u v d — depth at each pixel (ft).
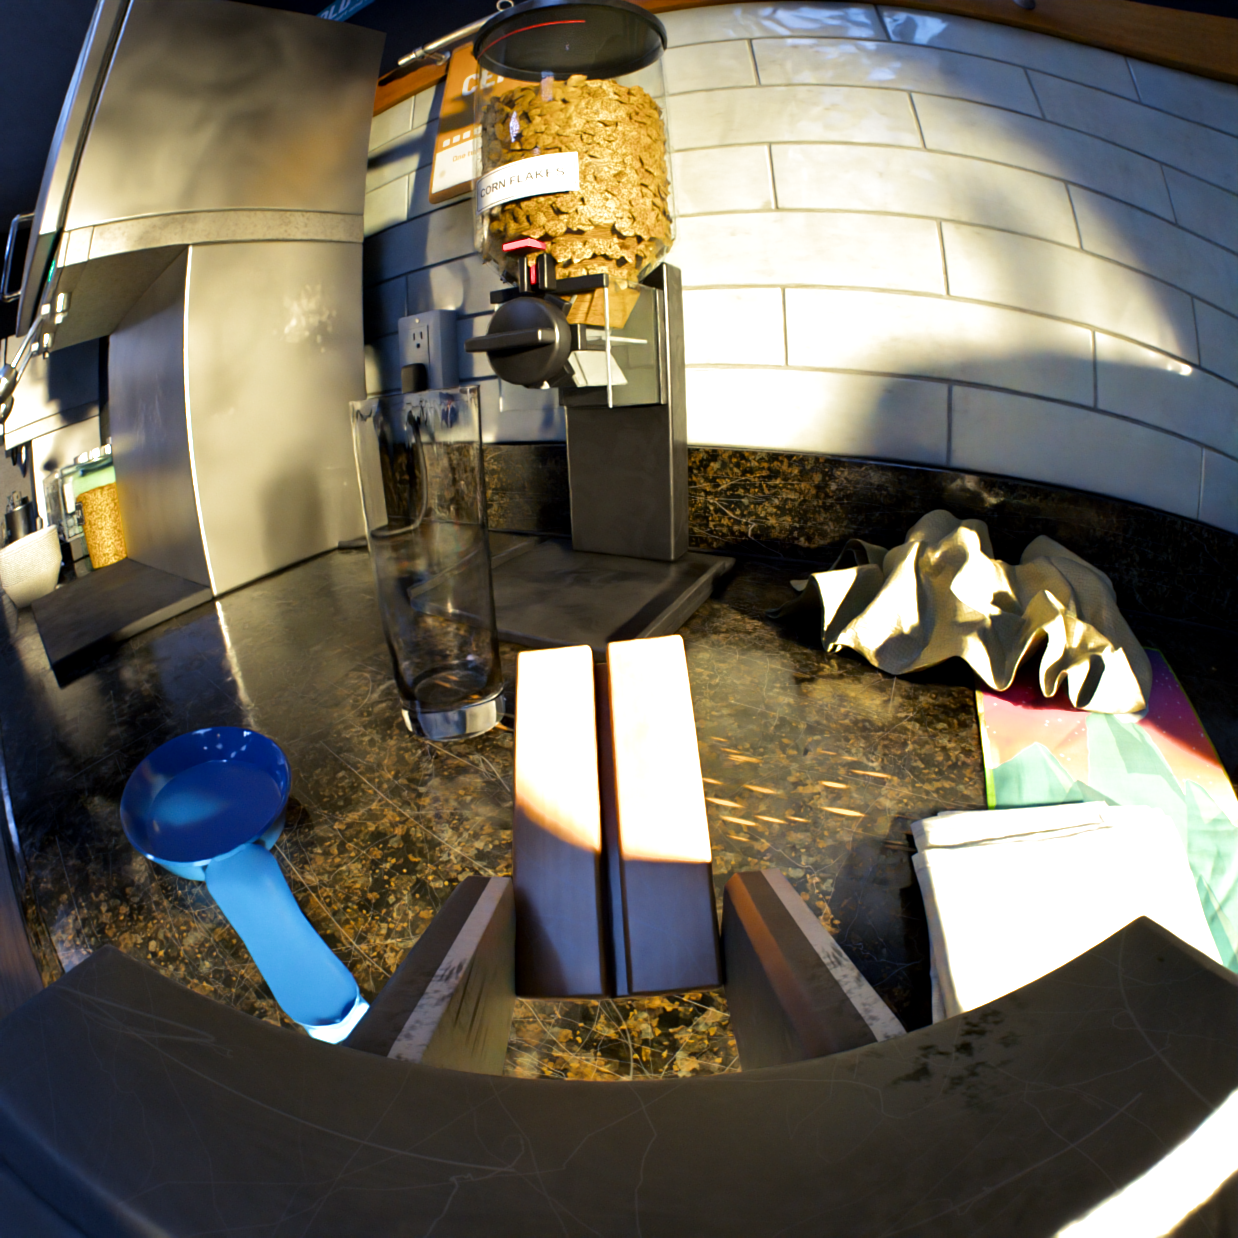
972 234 1.151
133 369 1.633
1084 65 0.524
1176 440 0.990
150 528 1.864
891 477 1.513
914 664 1.000
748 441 1.724
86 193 0.705
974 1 0.592
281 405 1.773
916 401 1.439
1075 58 0.528
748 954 0.212
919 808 0.700
